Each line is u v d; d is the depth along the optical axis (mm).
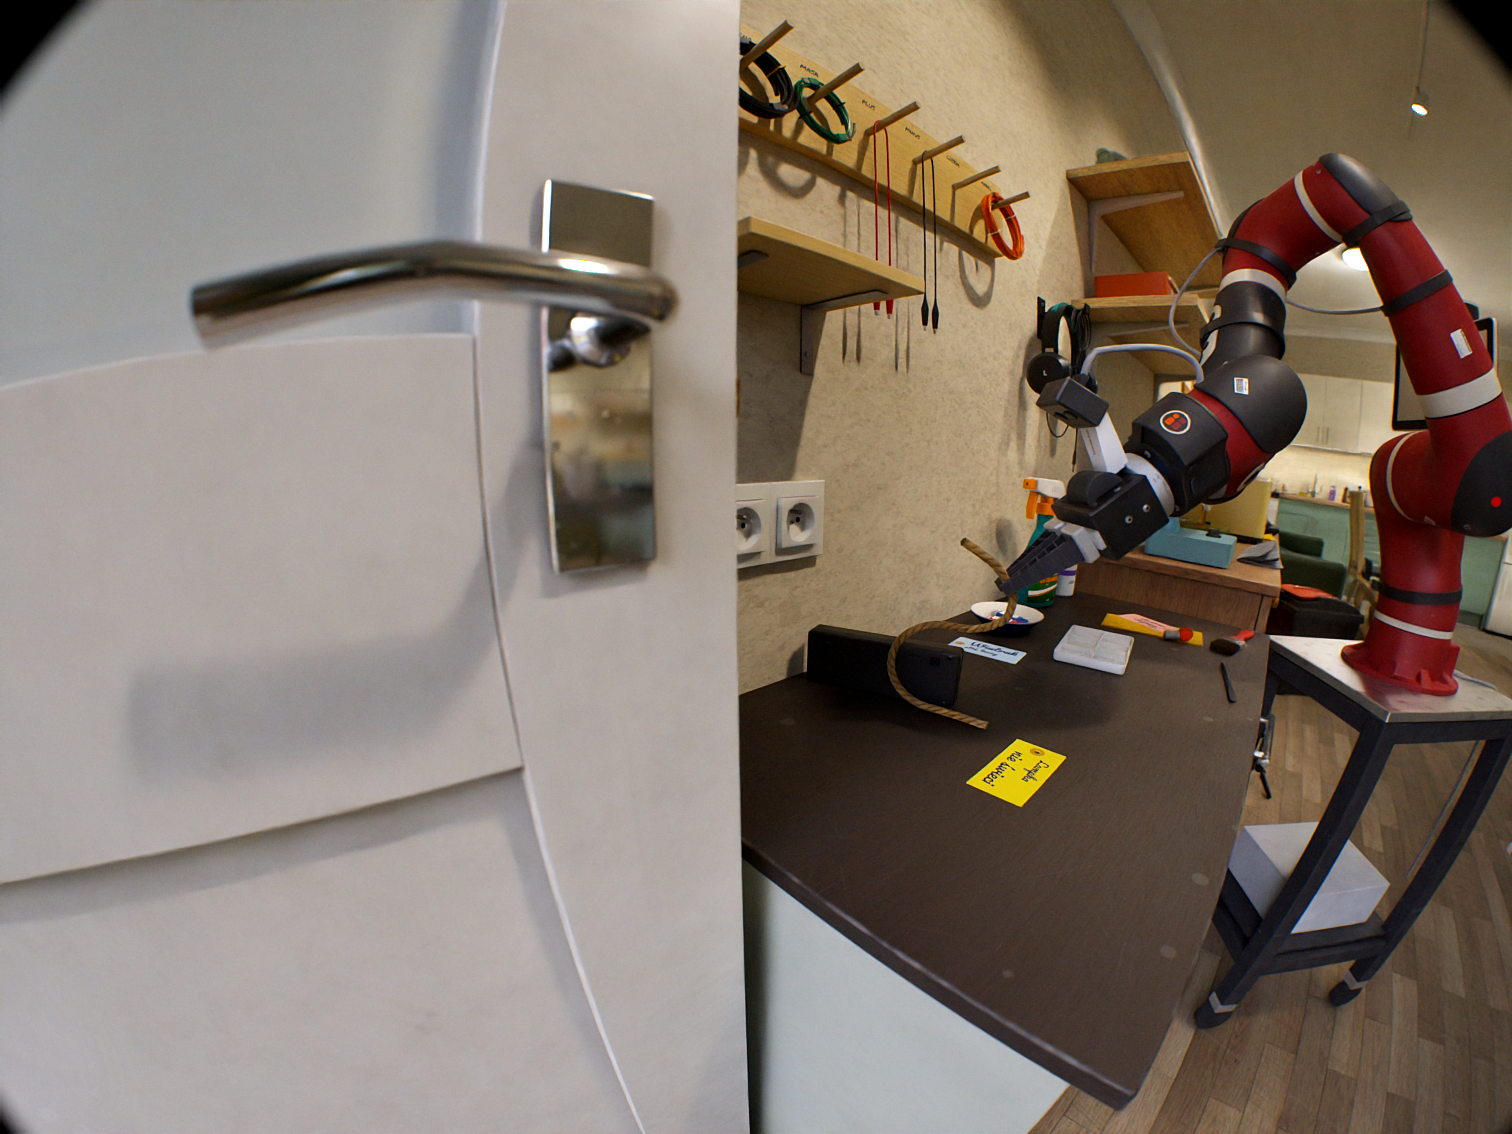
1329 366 3650
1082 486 393
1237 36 918
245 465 125
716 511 232
